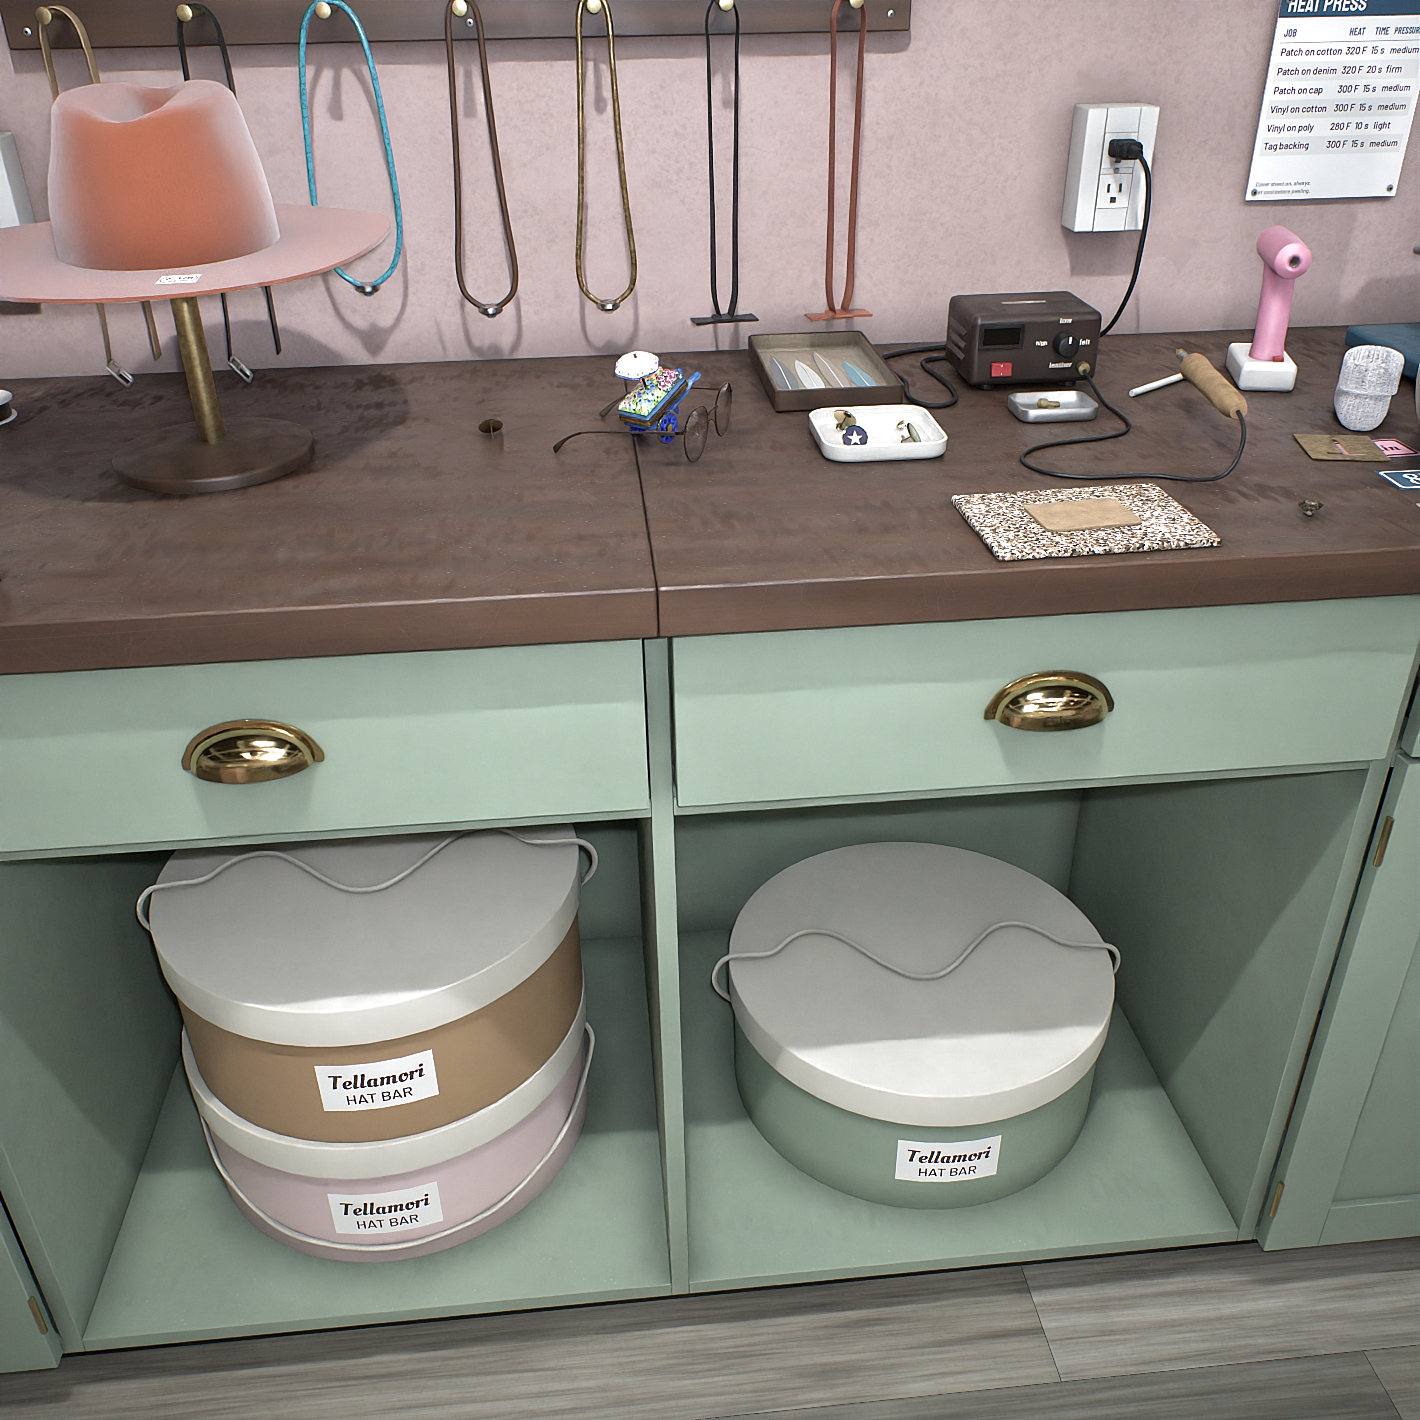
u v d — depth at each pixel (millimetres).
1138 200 1379
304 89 1245
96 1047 1397
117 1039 1456
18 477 1130
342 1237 1371
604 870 1781
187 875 1387
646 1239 1408
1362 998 1224
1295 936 1254
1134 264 1458
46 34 1210
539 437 1203
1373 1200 1382
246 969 1257
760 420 1237
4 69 1259
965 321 1293
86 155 954
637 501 1060
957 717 1026
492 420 1194
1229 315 1497
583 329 1434
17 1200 1210
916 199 1401
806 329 1458
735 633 970
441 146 1330
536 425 1234
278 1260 1392
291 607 899
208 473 1094
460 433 1216
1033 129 1377
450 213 1362
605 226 1384
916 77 1341
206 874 1388
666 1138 1253
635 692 986
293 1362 1407
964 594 943
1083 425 1211
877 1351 1409
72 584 936
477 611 912
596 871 1780
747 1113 1558
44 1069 1269
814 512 1035
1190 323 1498
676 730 1007
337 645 915
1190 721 1049
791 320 1452
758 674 989
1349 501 1039
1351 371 1163
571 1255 1392
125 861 1512
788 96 1338
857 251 1422
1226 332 1490
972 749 1042
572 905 1372
